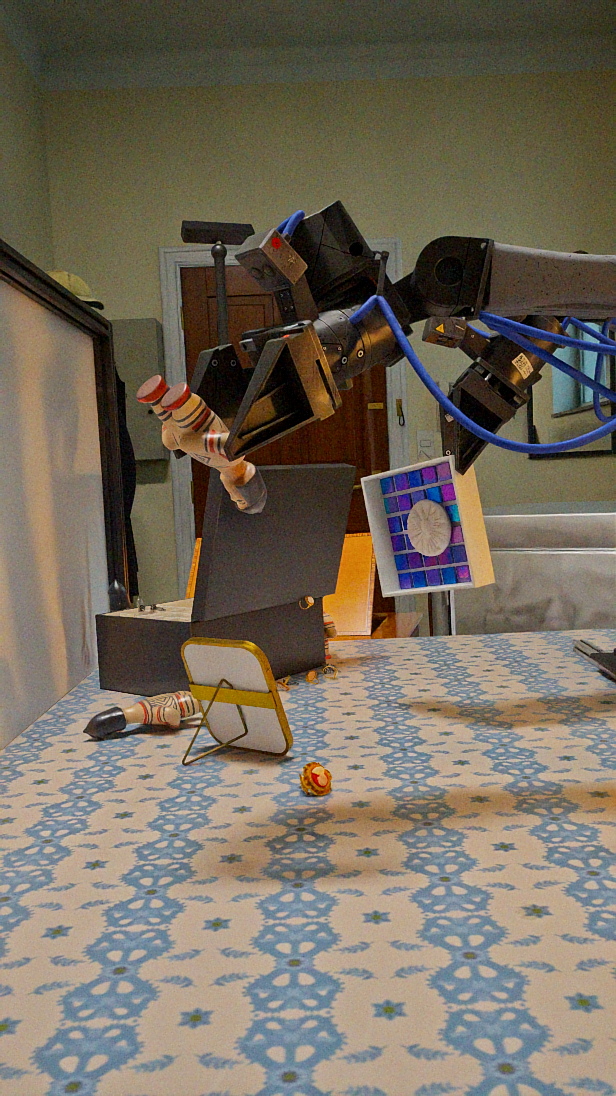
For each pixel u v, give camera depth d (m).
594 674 1.323
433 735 1.053
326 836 0.772
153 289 4.118
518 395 1.013
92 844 0.780
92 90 4.052
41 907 0.667
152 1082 0.467
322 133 4.094
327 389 0.733
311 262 0.769
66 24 3.750
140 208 4.092
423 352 4.173
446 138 4.111
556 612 2.279
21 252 3.569
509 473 4.223
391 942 0.593
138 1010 0.531
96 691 1.367
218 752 1.027
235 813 0.835
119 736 1.113
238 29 3.851
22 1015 0.532
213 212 4.103
